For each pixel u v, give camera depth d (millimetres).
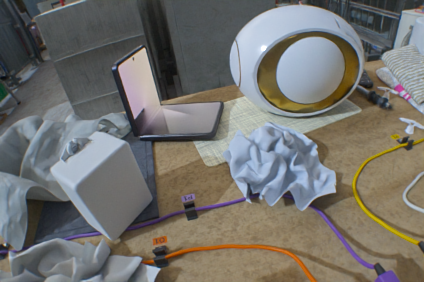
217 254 248
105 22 1307
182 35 1501
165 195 317
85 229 283
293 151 288
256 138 296
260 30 322
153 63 1690
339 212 263
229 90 503
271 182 278
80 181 212
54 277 194
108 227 252
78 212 304
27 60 4039
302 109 379
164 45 2553
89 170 220
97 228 265
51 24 1219
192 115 424
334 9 2724
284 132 325
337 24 305
